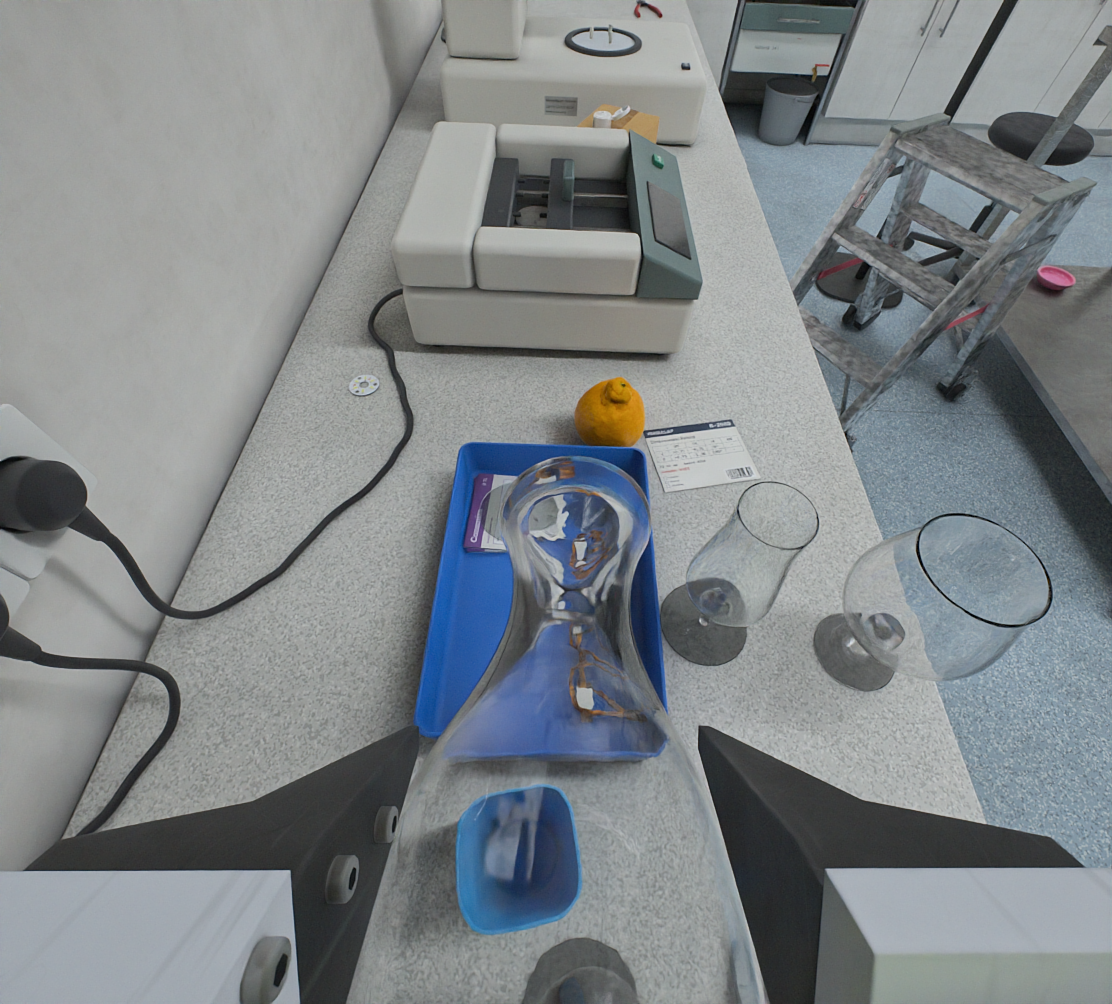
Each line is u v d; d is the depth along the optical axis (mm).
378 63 893
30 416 326
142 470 415
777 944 83
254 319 559
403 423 555
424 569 461
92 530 305
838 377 1941
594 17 1335
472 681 405
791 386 605
